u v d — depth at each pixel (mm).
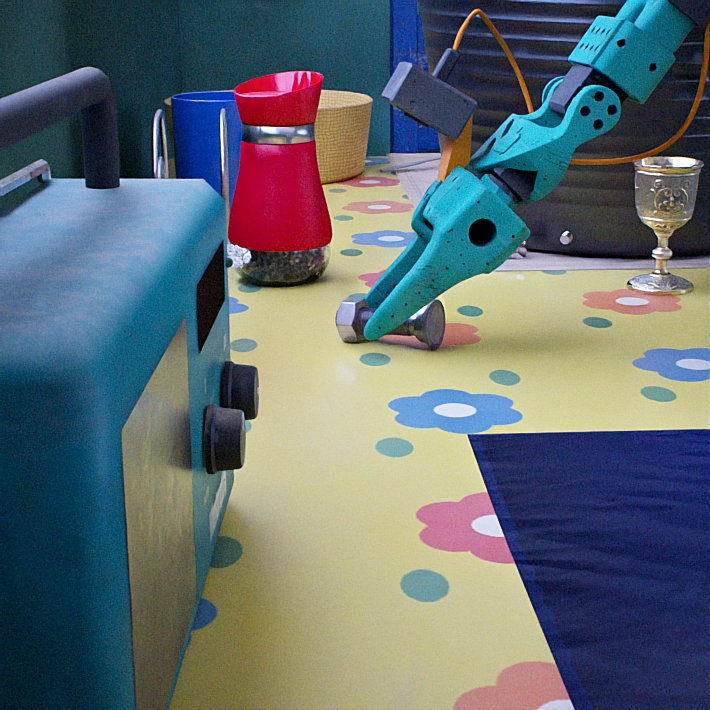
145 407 325
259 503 521
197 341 417
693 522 500
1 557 290
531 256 944
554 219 929
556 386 662
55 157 908
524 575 458
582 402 638
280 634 421
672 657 404
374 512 513
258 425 608
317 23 1968
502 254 700
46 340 284
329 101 1374
